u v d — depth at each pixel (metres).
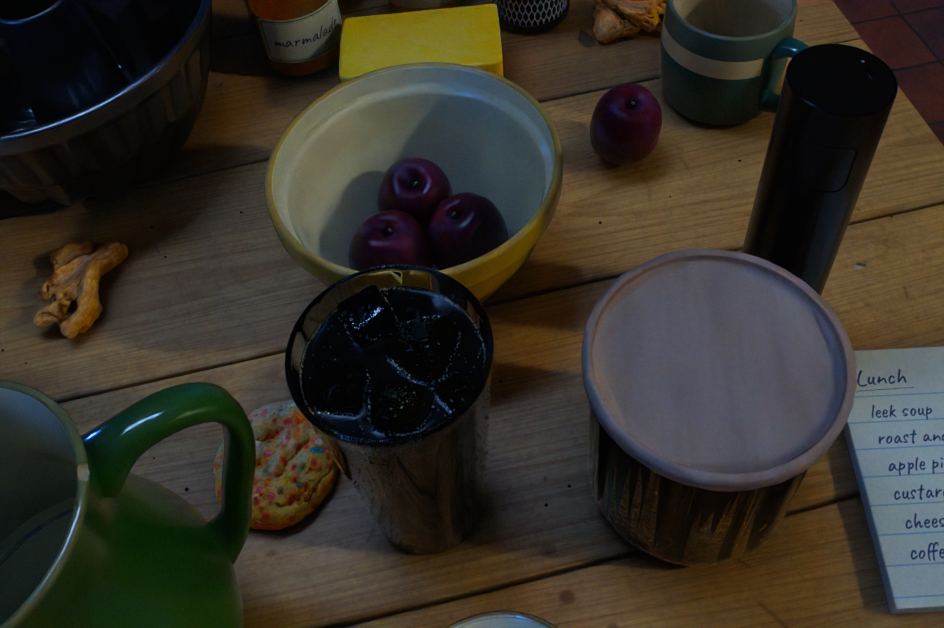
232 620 0.380
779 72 0.608
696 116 0.633
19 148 0.538
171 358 0.555
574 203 0.606
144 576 0.331
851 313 0.537
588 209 0.601
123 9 0.708
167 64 0.555
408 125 0.572
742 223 0.584
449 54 0.646
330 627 0.452
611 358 0.396
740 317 0.403
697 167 0.617
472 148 0.572
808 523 0.462
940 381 0.494
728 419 0.374
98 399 0.541
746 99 0.612
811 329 0.397
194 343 0.560
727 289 0.413
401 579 0.461
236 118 0.684
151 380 0.549
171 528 0.361
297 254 0.470
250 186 0.639
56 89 0.610
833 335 0.393
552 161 0.508
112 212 0.634
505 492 0.486
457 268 0.452
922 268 0.552
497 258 0.458
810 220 0.425
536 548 0.466
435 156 0.581
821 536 0.457
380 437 0.355
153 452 0.516
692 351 0.395
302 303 0.573
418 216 0.540
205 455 0.513
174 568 0.349
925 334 0.524
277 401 0.531
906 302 0.538
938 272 0.550
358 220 0.575
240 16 0.762
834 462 0.481
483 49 0.647
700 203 0.597
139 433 0.320
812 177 0.405
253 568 0.470
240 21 0.758
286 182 0.518
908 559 0.437
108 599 0.312
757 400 0.378
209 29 0.628
